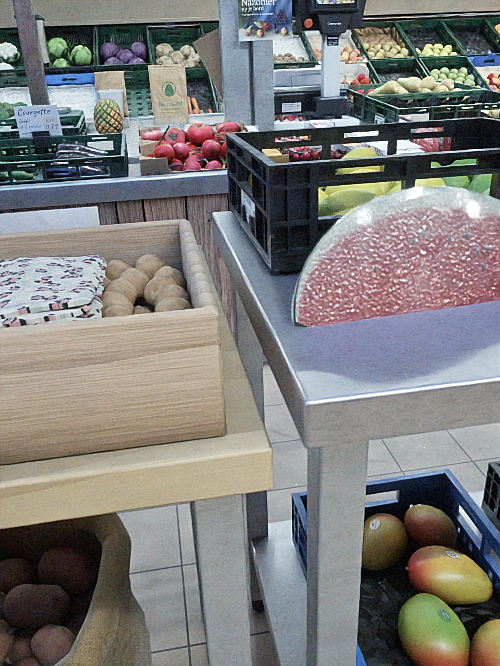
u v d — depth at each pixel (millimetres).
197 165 1904
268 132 827
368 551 967
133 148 2341
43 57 2583
